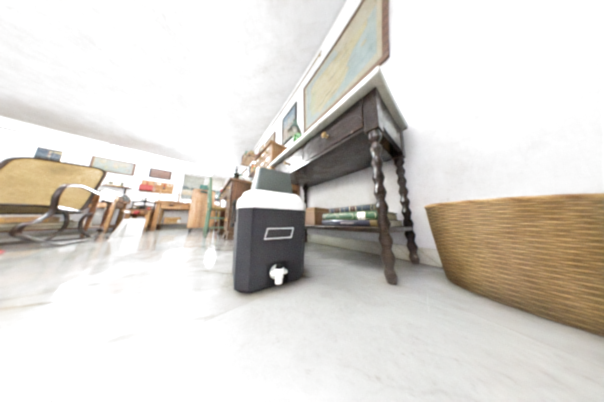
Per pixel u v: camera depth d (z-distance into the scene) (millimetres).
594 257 310
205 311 289
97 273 579
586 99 460
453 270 428
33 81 2376
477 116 573
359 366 184
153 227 3756
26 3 1652
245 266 347
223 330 239
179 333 241
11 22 1807
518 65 538
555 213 325
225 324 251
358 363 187
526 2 562
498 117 540
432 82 692
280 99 2045
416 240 659
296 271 415
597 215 316
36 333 297
